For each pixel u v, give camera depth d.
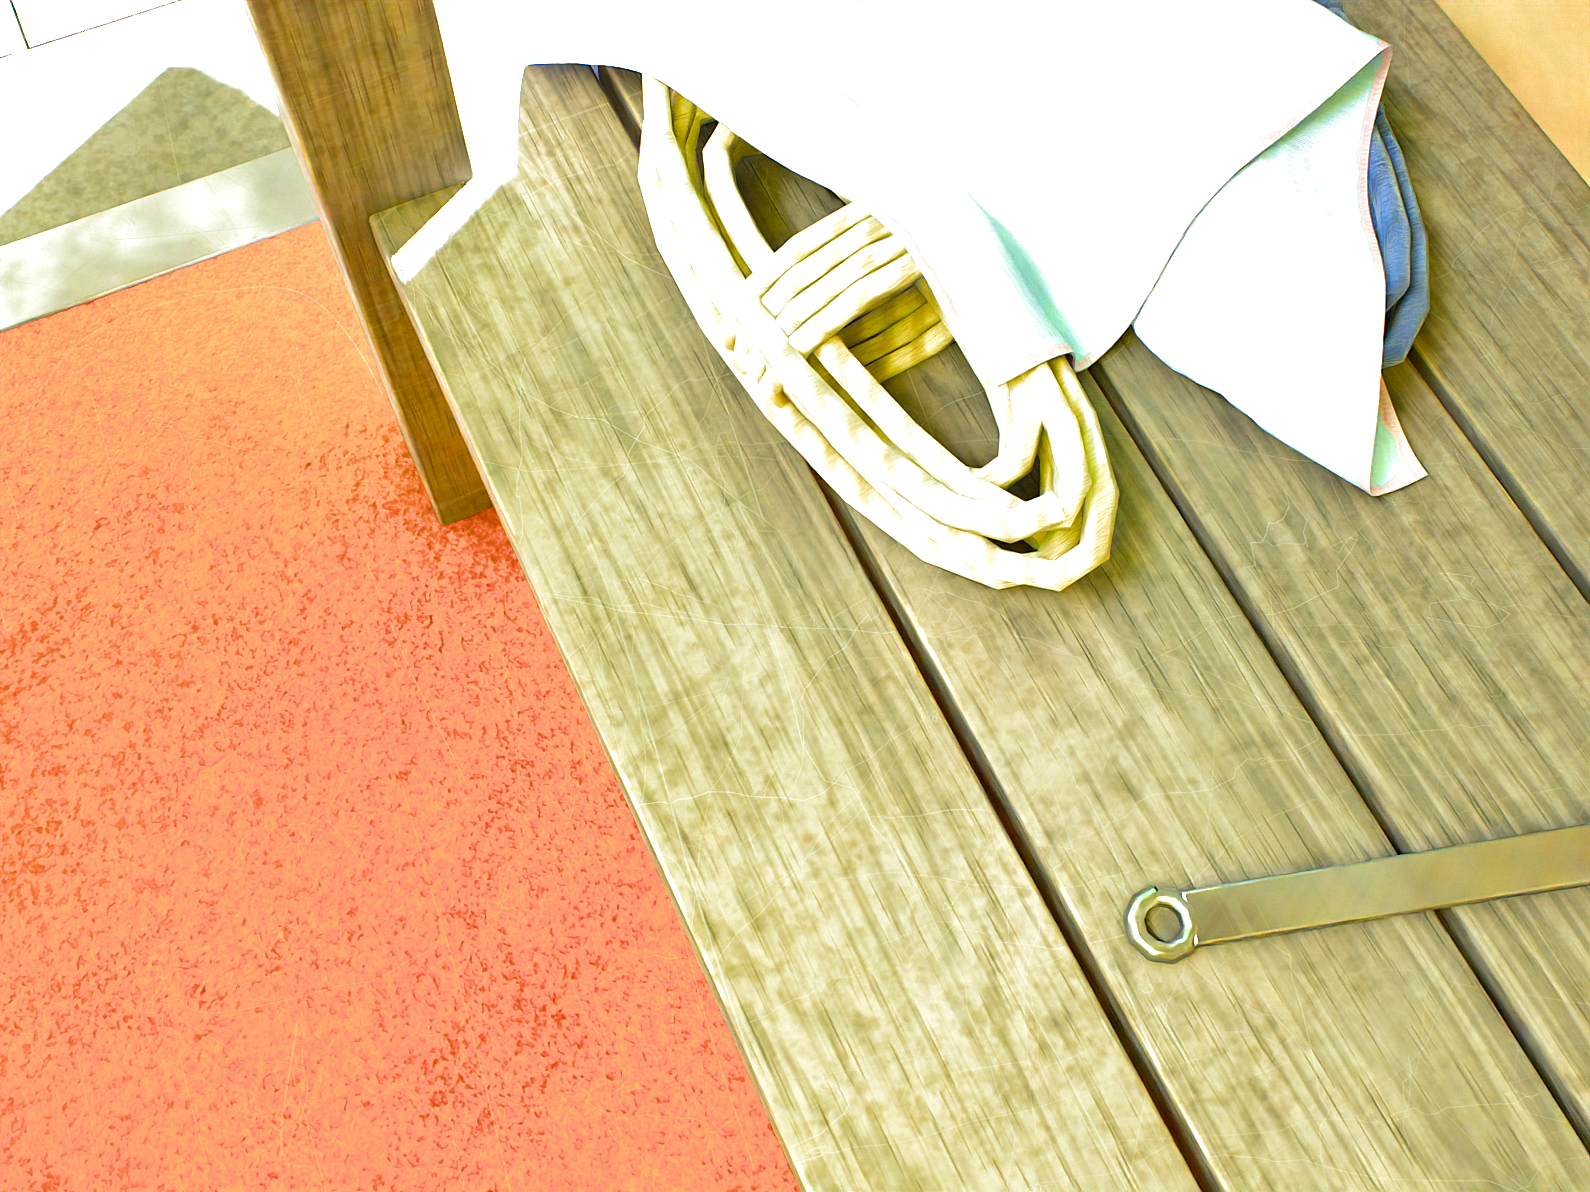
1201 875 0.397
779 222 0.476
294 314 0.695
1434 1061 0.379
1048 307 0.463
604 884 0.595
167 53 0.752
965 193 0.441
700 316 0.447
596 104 0.492
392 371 0.545
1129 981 0.386
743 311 0.420
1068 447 0.407
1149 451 0.451
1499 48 0.602
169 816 0.602
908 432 0.412
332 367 0.685
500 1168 0.553
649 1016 0.576
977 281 0.422
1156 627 0.424
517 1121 0.560
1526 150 0.493
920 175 0.435
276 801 0.605
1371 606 0.428
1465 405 0.455
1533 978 0.388
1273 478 0.444
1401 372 0.459
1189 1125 0.373
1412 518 0.439
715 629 0.421
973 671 0.418
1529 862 0.394
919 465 0.414
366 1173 0.552
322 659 0.630
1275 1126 0.373
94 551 0.647
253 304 0.697
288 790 0.607
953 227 0.426
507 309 0.461
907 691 0.415
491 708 0.623
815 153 0.436
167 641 0.631
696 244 0.430
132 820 0.601
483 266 0.467
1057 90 0.477
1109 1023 0.382
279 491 0.660
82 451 0.665
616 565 0.428
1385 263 0.435
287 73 0.413
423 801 0.607
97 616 0.635
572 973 0.581
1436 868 0.393
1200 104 0.443
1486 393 0.457
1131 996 0.384
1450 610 0.428
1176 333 0.443
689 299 0.450
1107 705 0.415
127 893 0.590
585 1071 0.567
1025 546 0.433
